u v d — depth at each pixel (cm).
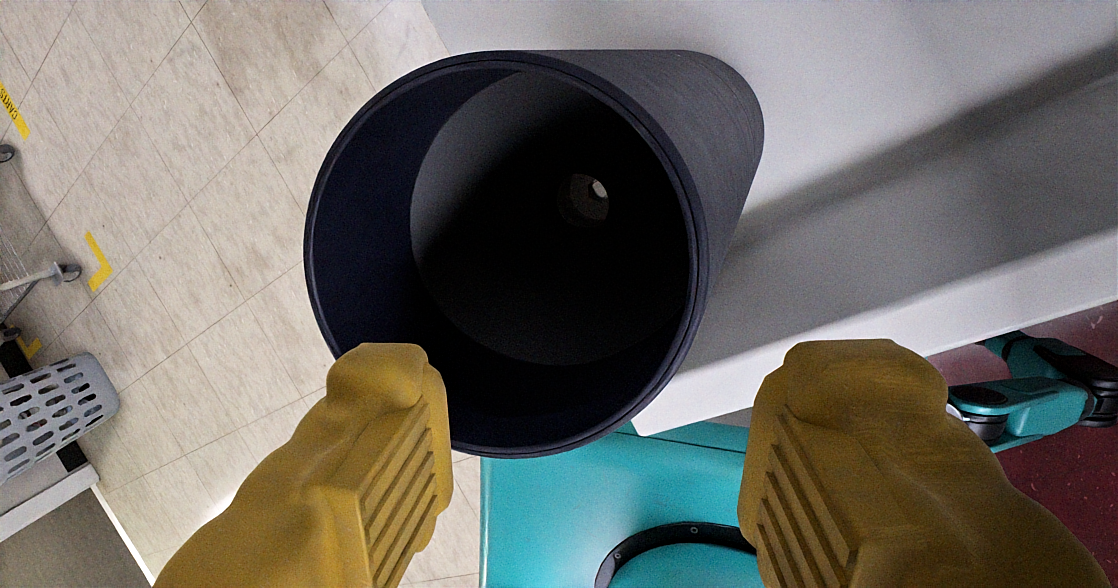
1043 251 24.5
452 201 24.7
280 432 187.5
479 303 25.5
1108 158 24.4
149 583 275.0
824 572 7.0
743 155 22.1
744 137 23.5
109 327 216.7
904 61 29.9
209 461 213.8
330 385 11.1
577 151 22.9
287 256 160.0
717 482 41.9
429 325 24.7
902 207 30.5
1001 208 26.8
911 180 31.0
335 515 9.1
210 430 206.7
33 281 198.9
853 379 7.7
